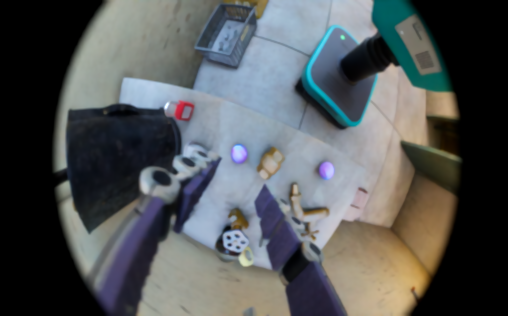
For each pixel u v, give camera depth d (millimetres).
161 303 120
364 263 415
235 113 259
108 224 166
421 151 444
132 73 297
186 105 231
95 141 63
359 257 466
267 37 721
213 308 180
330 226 298
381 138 774
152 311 86
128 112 144
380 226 950
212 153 97
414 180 744
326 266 407
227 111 260
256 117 257
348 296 242
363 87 518
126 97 271
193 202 50
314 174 271
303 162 268
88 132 51
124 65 234
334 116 648
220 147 277
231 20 693
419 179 649
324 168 238
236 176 288
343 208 283
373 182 865
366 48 275
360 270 370
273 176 280
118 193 114
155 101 267
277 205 83
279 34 706
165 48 417
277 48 736
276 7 641
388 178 836
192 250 316
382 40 177
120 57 194
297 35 693
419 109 580
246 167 281
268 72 783
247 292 257
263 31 710
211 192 303
